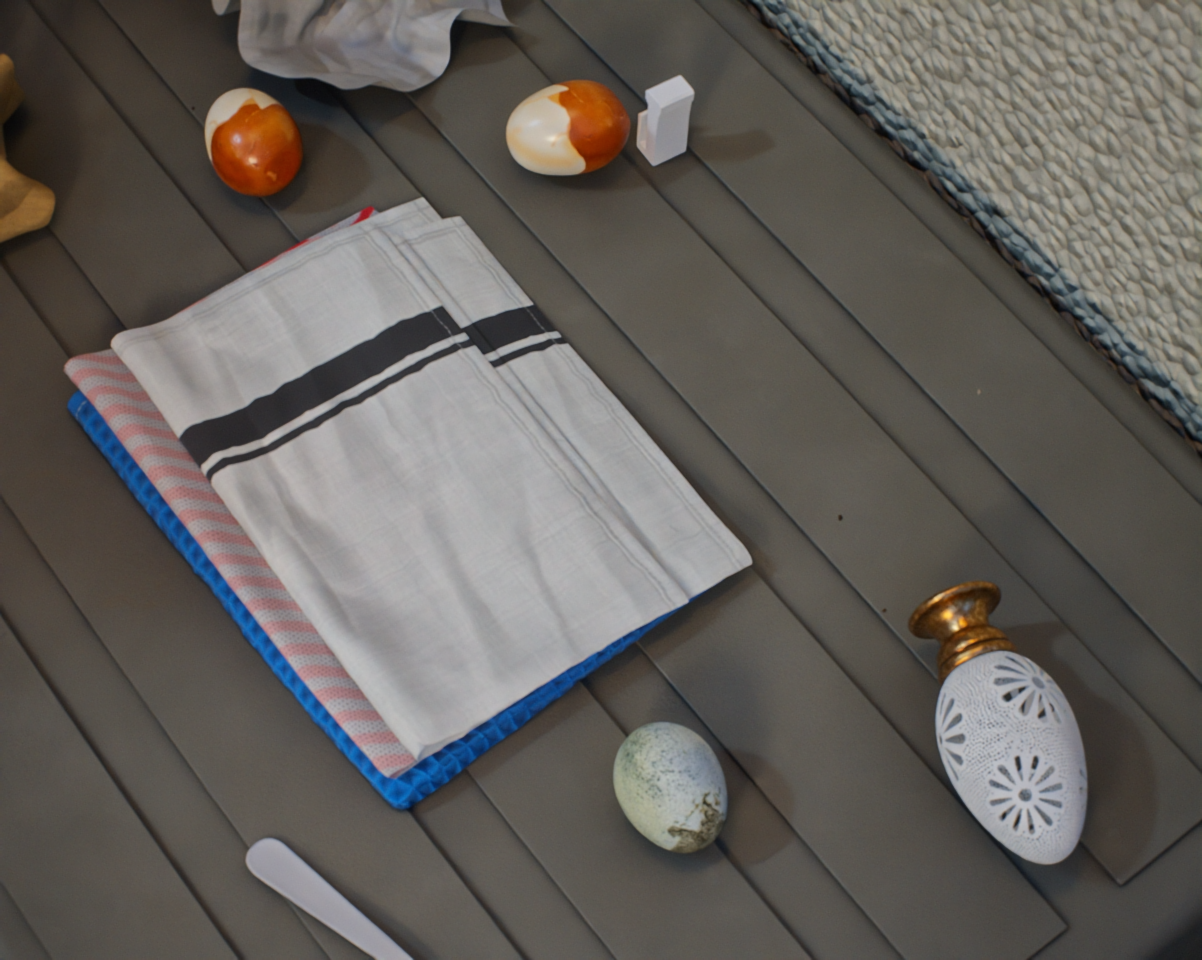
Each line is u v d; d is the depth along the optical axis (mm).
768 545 994
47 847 911
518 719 940
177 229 1069
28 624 966
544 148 1062
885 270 1067
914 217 1083
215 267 1058
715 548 977
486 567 961
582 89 1064
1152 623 976
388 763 913
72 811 920
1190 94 948
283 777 930
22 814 918
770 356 1041
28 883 903
